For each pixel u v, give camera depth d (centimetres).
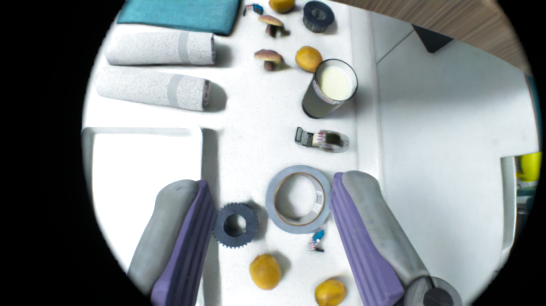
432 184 24.1
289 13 43.1
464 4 6.6
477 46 9.0
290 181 36.6
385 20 35.0
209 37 32.3
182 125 30.1
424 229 24.6
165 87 28.7
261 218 34.1
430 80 25.1
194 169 29.5
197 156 30.0
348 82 32.4
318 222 32.2
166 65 34.2
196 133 30.5
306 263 34.7
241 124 36.1
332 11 42.7
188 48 31.0
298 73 41.0
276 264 30.6
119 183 28.4
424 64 26.1
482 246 16.9
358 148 40.8
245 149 35.5
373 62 38.0
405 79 29.8
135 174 29.5
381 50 36.2
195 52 31.6
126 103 31.1
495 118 17.0
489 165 17.4
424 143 25.8
